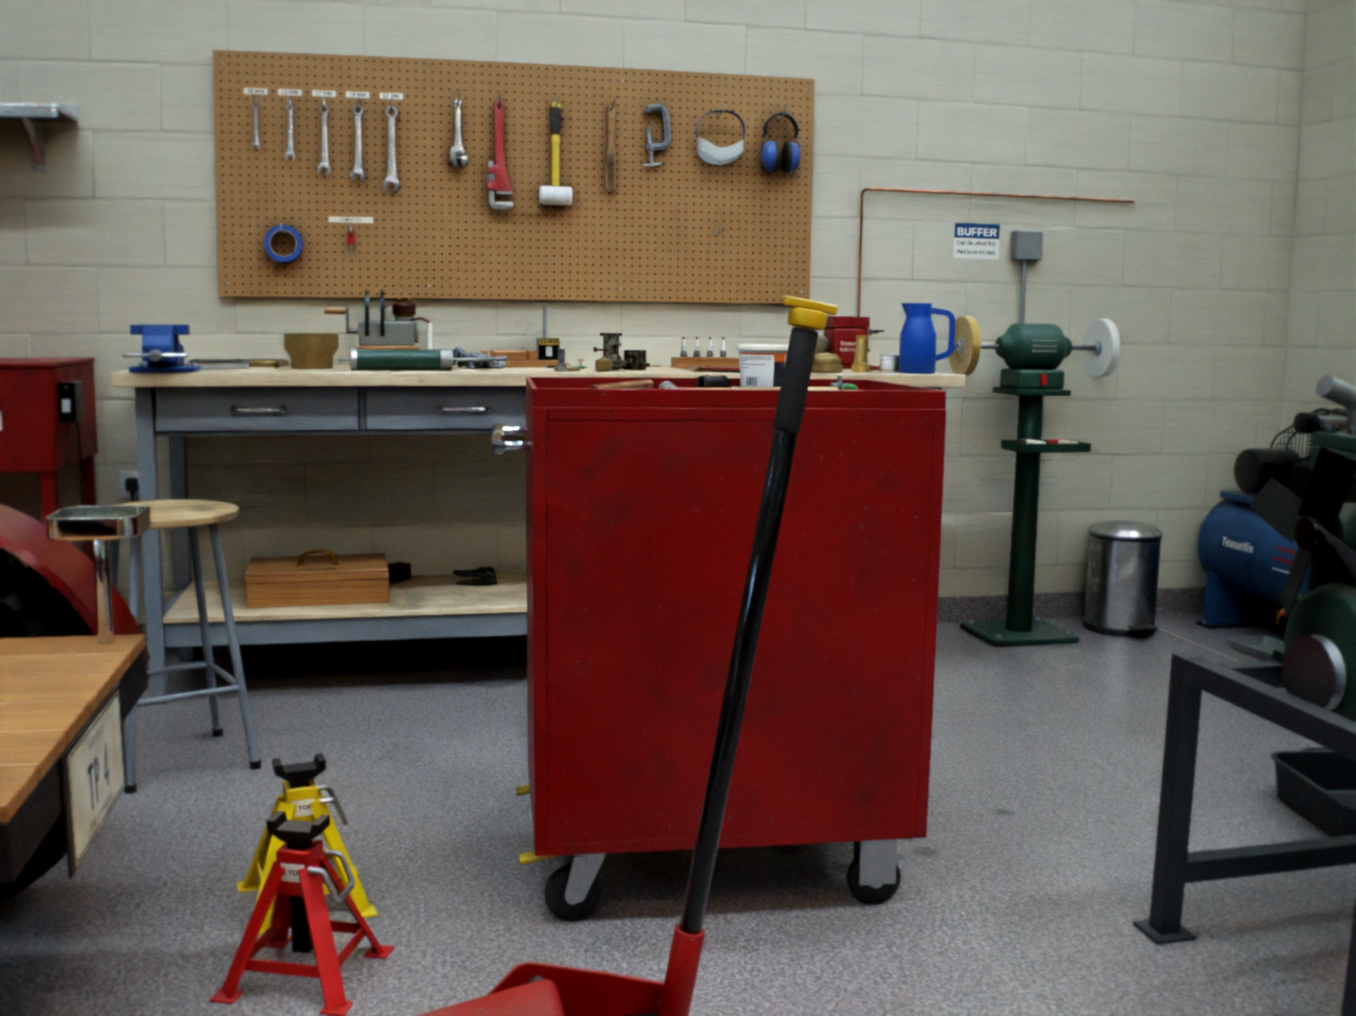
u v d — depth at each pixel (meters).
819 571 2.148
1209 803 2.817
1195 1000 1.972
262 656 3.973
